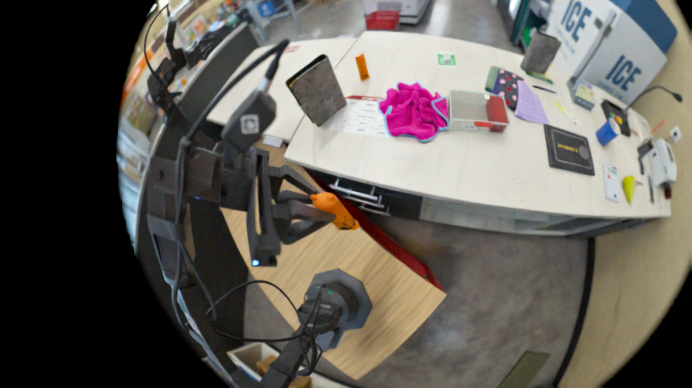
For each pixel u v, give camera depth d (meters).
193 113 0.524
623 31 0.452
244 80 0.706
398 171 0.478
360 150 0.505
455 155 0.499
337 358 0.308
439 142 0.518
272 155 0.643
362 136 0.526
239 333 0.567
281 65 0.727
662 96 0.446
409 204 0.719
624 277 0.528
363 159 0.493
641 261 0.437
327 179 0.684
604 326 0.432
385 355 0.332
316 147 0.509
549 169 0.477
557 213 0.419
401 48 0.735
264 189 0.150
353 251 0.496
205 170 0.091
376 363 0.313
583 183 0.450
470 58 0.708
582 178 0.459
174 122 0.262
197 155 0.085
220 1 5.145
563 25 0.939
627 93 0.745
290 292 0.409
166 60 0.099
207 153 0.100
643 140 0.536
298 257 0.471
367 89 0.615
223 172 0.104
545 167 0.480
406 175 0.473
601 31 0.564
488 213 0.807
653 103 0.552
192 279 0.054
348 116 0.559
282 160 0.633
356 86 0.623
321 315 0.292
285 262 0.457
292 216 0.146
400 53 0.716
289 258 0.466
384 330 0.379
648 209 0.362
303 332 0.197
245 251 0.449
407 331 0.379
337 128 0.538
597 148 0.512
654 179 0.411
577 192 0.438
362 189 0.673
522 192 0.447
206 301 0.410
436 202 0.836
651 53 0.393
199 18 3.412
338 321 0.297
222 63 0.648
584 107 0.603
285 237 0.151
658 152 0.399
